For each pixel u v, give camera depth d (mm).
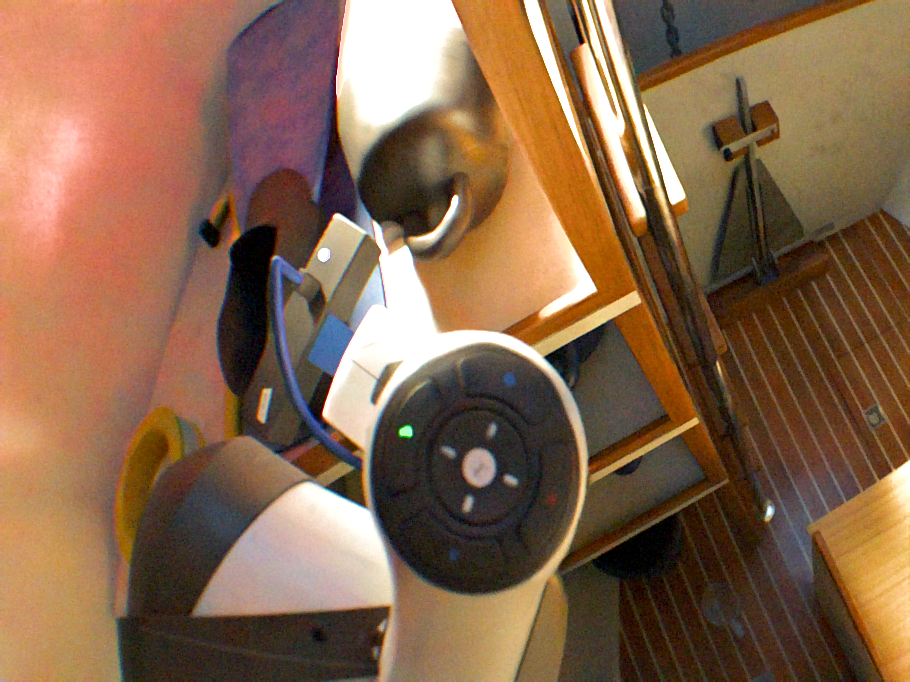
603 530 928
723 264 1695
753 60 1232
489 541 152
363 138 358
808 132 1511
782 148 1506
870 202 1933
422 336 264
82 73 277
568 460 176
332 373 264
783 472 1622
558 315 440
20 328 218
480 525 153
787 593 1484
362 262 283
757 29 1178
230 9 513
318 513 164
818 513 1575
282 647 129
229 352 339
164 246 440
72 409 289
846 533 760
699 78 1192
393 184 374
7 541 174
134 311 391
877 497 781
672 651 1413
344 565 159
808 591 1487
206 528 123
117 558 328
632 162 447
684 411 691
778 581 1497
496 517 155
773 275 1833
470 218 397
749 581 1496
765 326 1812
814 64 1335
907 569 740
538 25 537
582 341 657
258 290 410
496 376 167
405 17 382
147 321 413
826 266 1859
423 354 160
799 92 1382
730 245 1645
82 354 308
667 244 540
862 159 1727
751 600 1475
